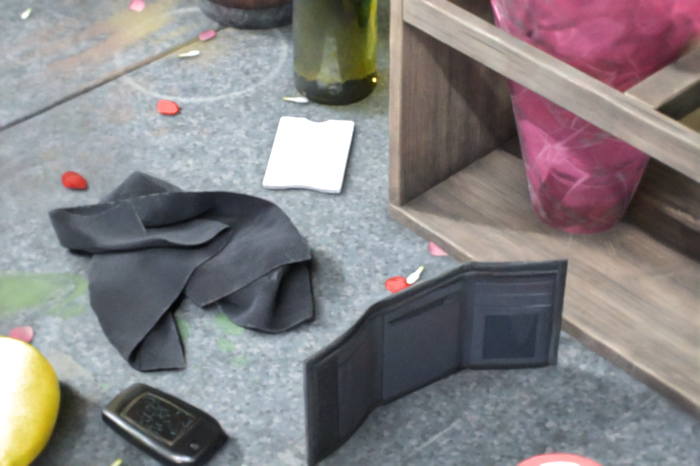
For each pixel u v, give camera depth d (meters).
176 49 1.322
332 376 0.914
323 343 1.035
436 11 0.989
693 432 0.970
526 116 1.038
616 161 1.040
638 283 1.059
